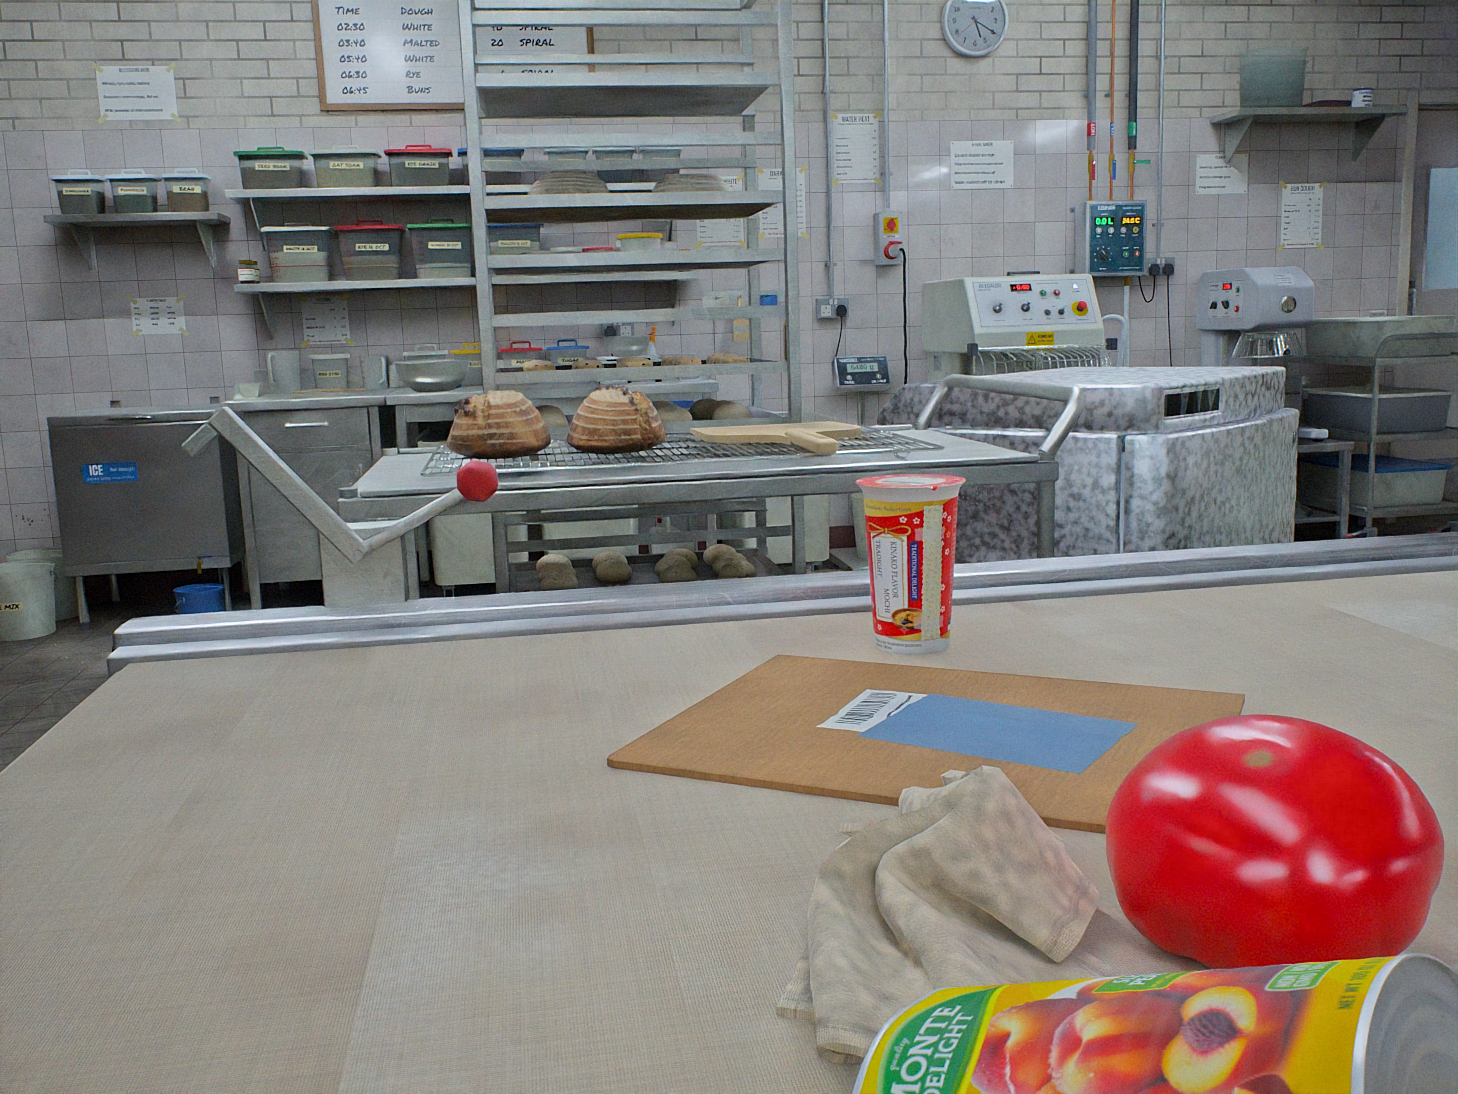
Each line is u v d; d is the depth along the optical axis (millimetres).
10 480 5532
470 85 2513
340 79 5474
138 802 620
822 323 5982
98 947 472
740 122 5778
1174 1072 217
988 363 5634
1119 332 6218
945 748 644
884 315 6022
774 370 2722
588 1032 404
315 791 626
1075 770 607
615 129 5697
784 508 5413
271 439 5017
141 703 790
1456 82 6288
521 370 3029
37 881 532
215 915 495
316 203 5549
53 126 5340
